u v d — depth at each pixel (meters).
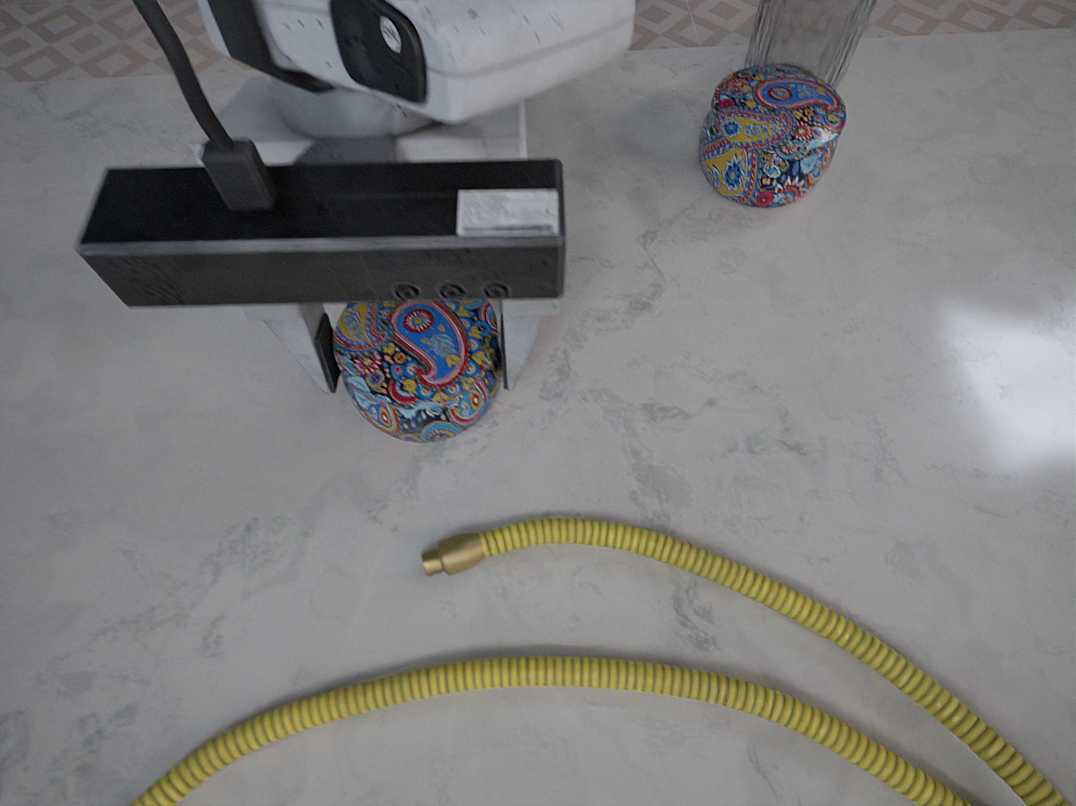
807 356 0.352
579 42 0.164
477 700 0.272
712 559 0.288
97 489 0.319
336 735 0.266
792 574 0.296
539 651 0.281
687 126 0.442
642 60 0.477
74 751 0.264
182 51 0.138
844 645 0.273
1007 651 0.279
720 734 0.265
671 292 0.374
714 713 0.269
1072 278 0.376
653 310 0.368
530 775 0.259
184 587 0.296
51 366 0.354
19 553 0.304
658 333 0.360
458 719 0.269
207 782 0.259
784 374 0.347
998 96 0.454
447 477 0.320
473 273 0.180
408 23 0.148
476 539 0.291
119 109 0.456
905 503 0.312
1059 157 0.424
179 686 0.276
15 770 0.261
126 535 0.308
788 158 0.366
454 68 0.147
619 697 0.272
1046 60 0.472
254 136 0.214
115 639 0.285
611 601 0.291
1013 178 0.415
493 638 0.284
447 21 0.145
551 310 0.272
